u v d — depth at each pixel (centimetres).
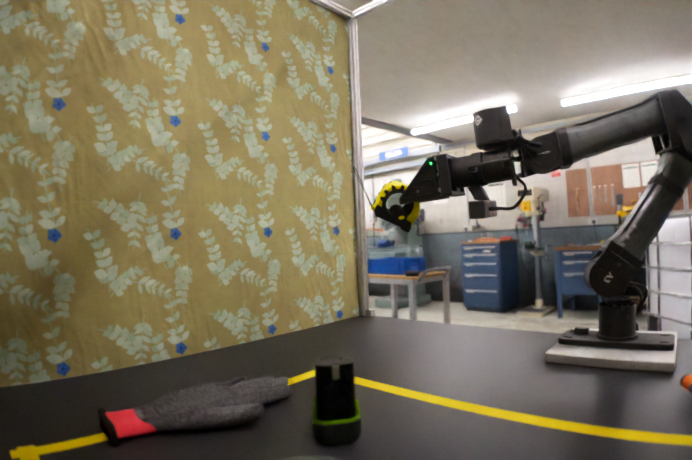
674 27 272.3
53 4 58.3
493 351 70.8
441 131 612.9
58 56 59.8
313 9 106.2
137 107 70.7
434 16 279.8
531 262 585.4
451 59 355.0
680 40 292.8
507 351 70.1
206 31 82.0
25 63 55.5
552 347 64.7
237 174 86.5
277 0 96.9
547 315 517.8
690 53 315.0
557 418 42.1
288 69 98.7
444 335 85.1
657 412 39.0
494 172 69.4
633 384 48.3
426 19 284.0
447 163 70.6
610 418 40.0
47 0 57.4
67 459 33.5
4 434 35.3
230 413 44.0
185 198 77.3
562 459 33.5
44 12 57.2
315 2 106.1
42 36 57.4
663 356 52.8
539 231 550.2
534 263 582.2
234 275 84.5
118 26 67.8
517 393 50.7
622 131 61.5
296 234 97.8
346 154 112.7
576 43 317.6
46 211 58.4
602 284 62.1
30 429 38.3
